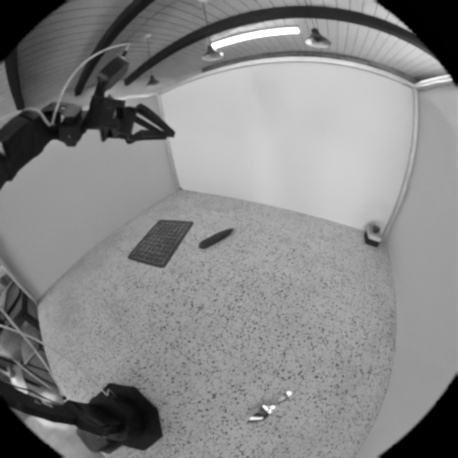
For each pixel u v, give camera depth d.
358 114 0.341
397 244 0.378
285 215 0.748
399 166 0.329
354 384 0.166
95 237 0.720
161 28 0.757
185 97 0.683
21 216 0.325
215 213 0.831
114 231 0.821
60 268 0.549
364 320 0.294
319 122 0.460
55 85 0.773
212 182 0.964
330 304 0.371
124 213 0.853
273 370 0.268
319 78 0.339
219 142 0.770
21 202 0.314
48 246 0.480
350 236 0.569
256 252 0.584
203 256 0.600
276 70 0.403
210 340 0.353
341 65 0.245
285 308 0.397
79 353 0.278
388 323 0.247
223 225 0.740
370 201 0.495
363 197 0.510
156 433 0.130
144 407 0.188
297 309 0.386
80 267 0.605
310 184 0.641
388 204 0.439
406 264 0.287
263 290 0.456
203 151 0.859
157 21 0.588
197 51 1.660
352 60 0.987
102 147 0.613
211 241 0.616
